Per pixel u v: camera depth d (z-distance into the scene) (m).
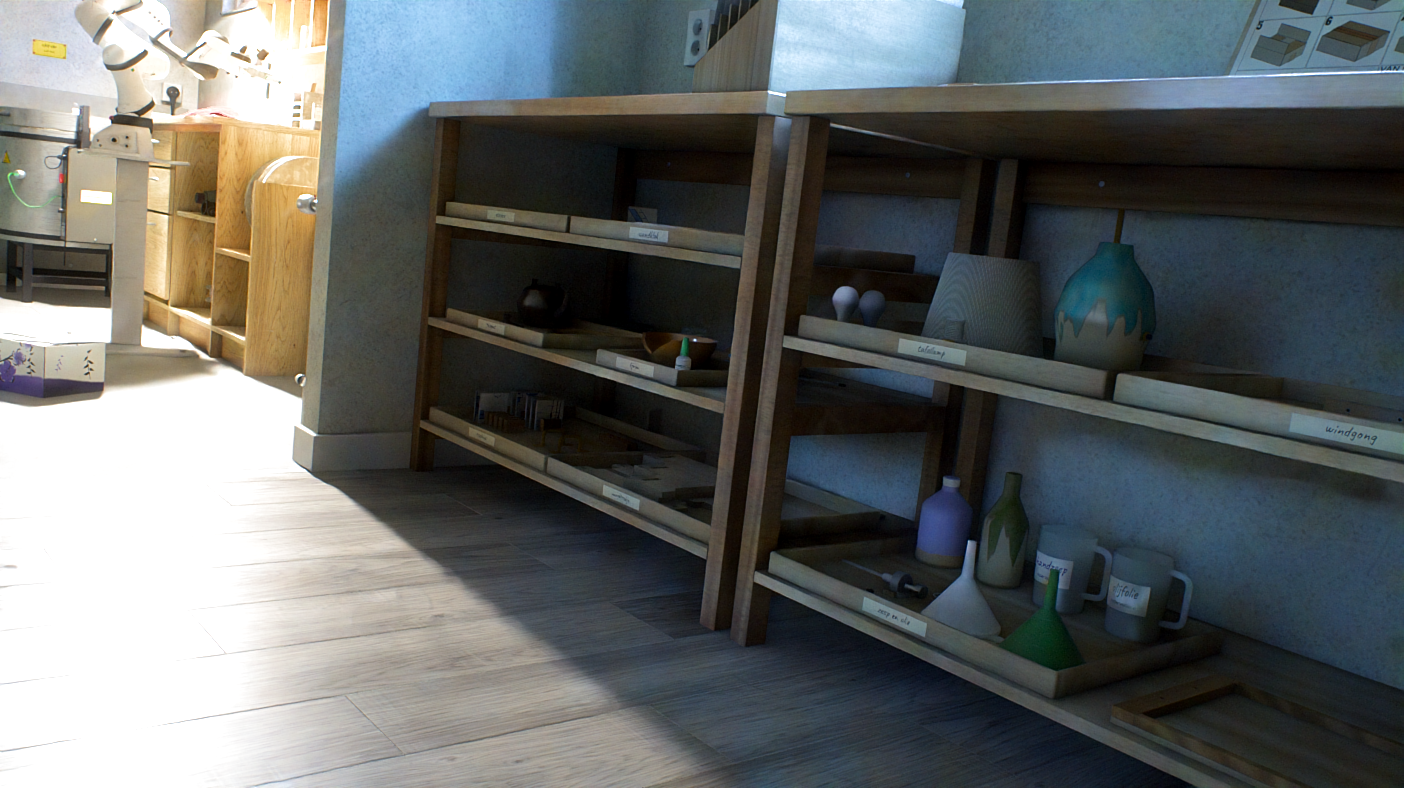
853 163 2.436
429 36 2.713
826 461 2.554
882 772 1.492
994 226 2.128
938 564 1.979
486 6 2.787
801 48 1.851
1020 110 1.443
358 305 2.726
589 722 1.541
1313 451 1.190
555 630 1.866
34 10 5.650
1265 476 1.807
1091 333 1.699
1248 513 1.828
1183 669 1.622
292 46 4.666
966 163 2.177
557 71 2.936
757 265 1.856
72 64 5.790
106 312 5.172
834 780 1.454
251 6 5.505
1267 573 1.805
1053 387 1.448
